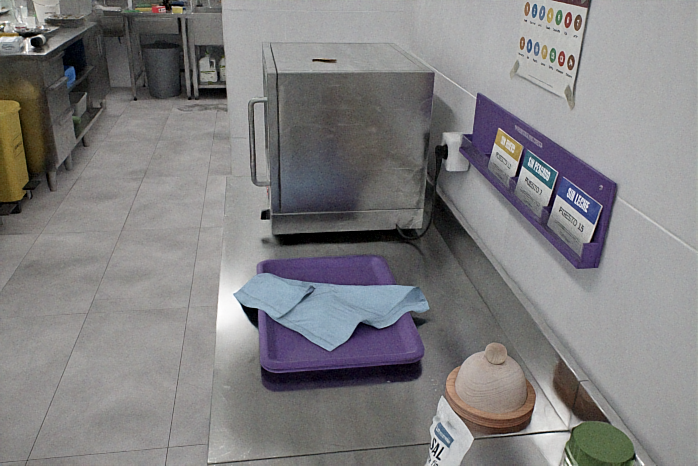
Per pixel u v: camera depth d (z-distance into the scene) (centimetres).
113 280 314.4
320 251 157.4
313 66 152.0
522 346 118.2
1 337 268.1
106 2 669.0
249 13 301.9
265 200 186.8
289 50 172.5
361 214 162.8
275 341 119.6
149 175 451.5
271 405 105.3
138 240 355.9
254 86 317.0
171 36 695.5
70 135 436.3
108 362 254.5
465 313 133.0
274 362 111.5
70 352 259.9
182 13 618.5
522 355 118.4
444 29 165.6
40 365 251.6
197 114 607.4
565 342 107.1
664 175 79.5
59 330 273.9
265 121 190.0
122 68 702.1
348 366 112.5
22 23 500.3
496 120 130.3
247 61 311.3
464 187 155.1
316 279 142.0
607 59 91.0
